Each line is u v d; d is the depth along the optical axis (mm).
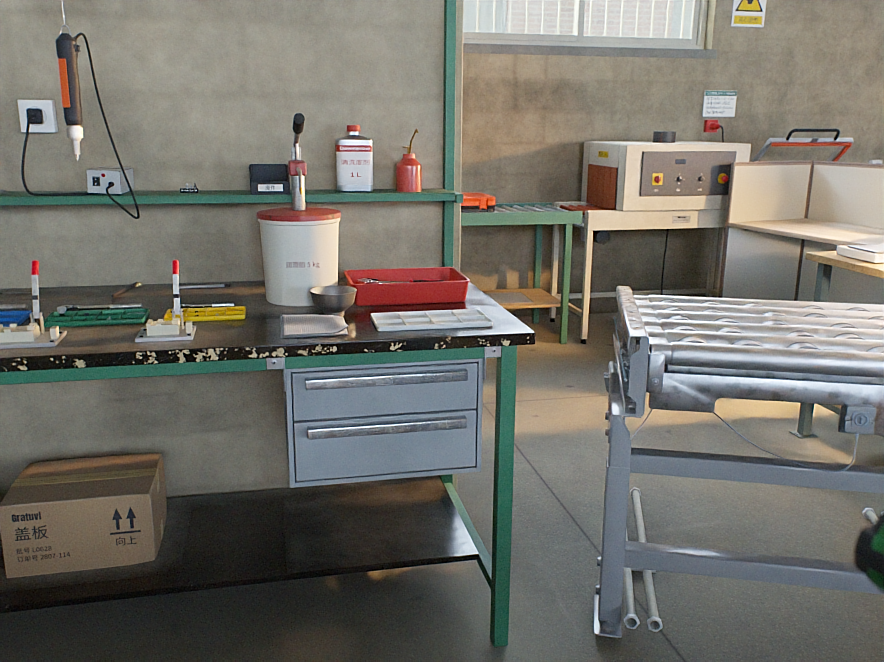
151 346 1720
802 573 2052
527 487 3014
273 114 2333
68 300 2148
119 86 2231
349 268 2491
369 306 2108
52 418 2412
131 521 2107
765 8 5490
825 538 2668
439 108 2430
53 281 2318
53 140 2229
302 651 2076
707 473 2047
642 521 2669
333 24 2309
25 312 1978
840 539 2663
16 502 2051
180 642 2111
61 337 1766
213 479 2564
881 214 4547
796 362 1913
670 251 5786
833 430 3607
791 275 5108
